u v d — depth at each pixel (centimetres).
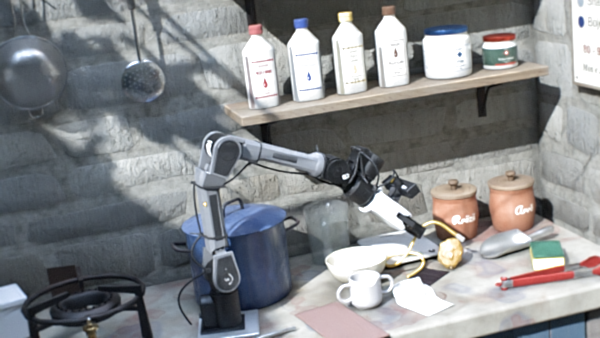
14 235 236.7
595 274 221.5
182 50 238.6
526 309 213.3
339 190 259.0
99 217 241.7
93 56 232.7
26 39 222.6
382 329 207.6
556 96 259.6
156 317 228.2
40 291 223.8
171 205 246.4
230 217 227.8
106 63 234.0
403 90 236.7
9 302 220.5
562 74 254.3
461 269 236.2
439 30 241.9
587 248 240.4
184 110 242.1
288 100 240.4
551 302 214.8
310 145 253.6
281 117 229.2
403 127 260.0
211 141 205.9
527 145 272.2
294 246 258.9
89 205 240.5
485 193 271.8
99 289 215.8
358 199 222.0
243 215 228.2
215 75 242.1
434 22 255.9
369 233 264.4
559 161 263.6
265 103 233.0
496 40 247.0
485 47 249.7
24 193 235.0
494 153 269.8
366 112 256.3
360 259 239.7
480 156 268.7
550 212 273.6
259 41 229.9
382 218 224.1
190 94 241.6
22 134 232.0
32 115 231.5
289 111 229.4
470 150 267.4
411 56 256.2
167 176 244.4
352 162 223.2
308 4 244.9
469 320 209.7
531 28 264.7
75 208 239.7
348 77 237.4
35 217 237.3
